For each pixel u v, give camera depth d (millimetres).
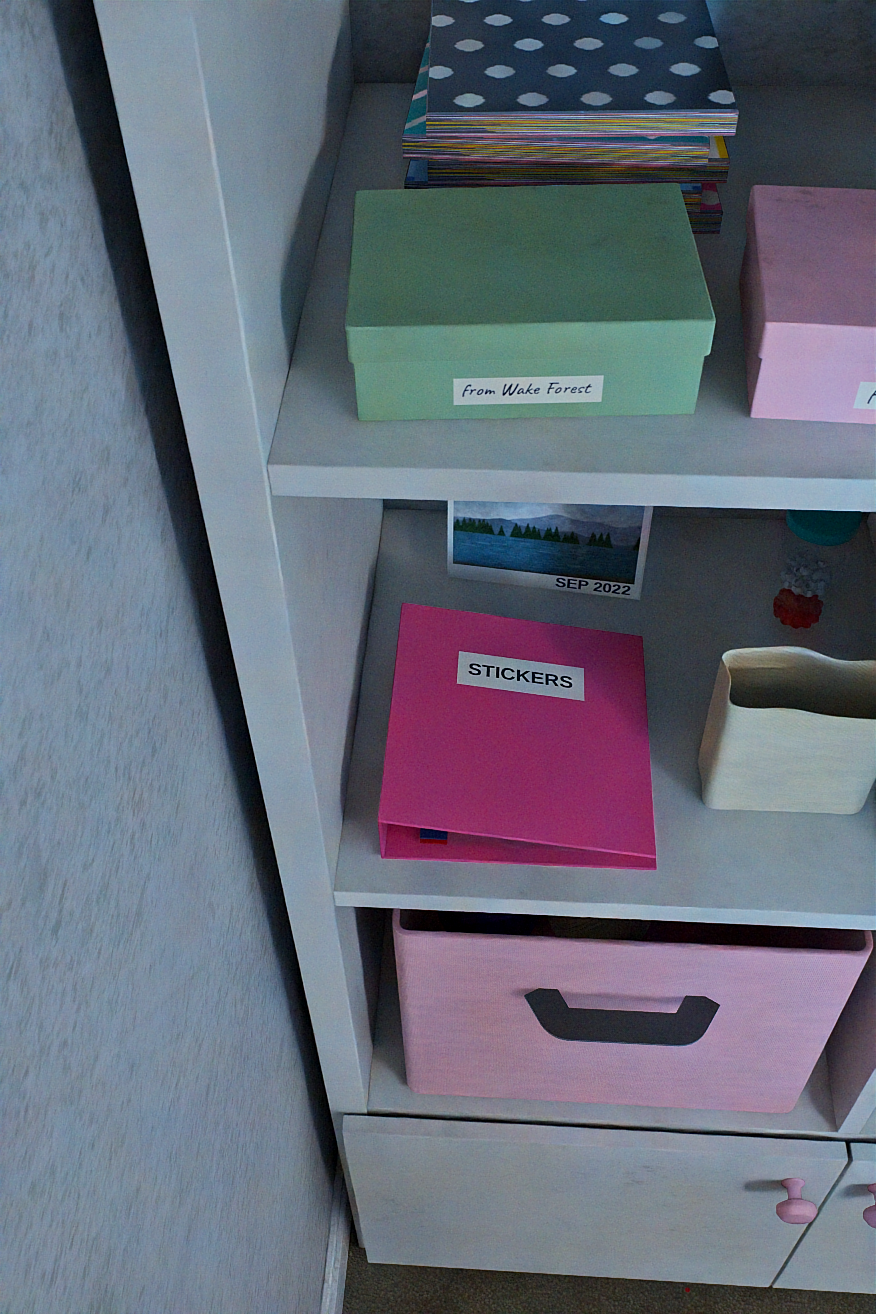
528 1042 987
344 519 805
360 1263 1356
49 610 447
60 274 446
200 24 410
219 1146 757
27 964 437
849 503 539
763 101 755
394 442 552
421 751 831
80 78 460
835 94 759
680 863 818
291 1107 1025
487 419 561
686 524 1029
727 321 606
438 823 796
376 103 764
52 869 458
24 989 435
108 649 514
